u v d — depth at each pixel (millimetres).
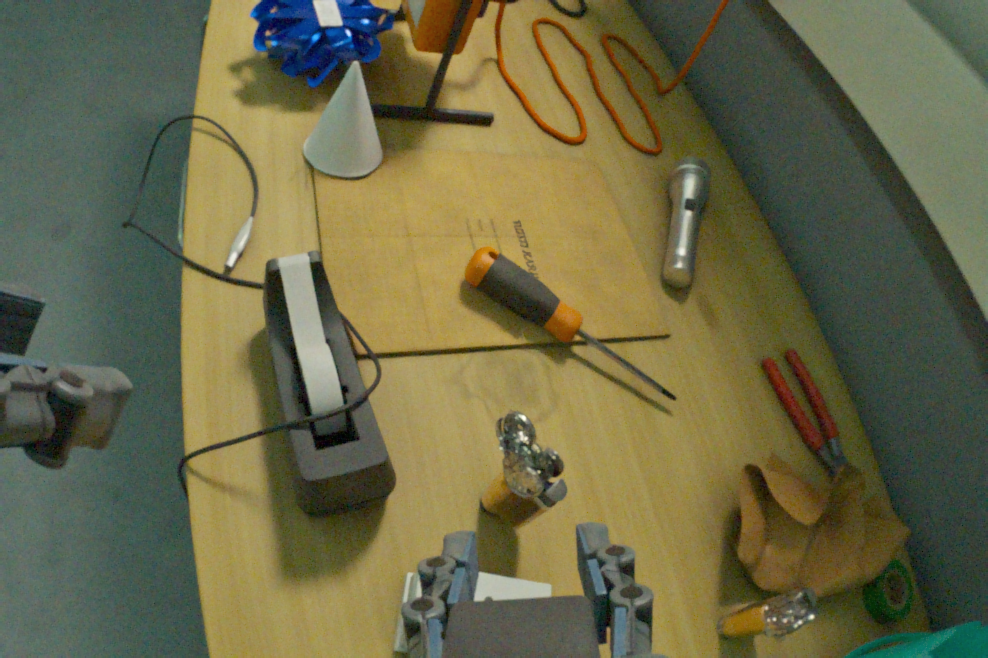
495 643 116
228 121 517
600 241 581
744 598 446
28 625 904
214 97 526
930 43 432
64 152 1445
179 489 1166
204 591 332
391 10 663
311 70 584
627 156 673
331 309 409
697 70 791
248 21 597
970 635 375
